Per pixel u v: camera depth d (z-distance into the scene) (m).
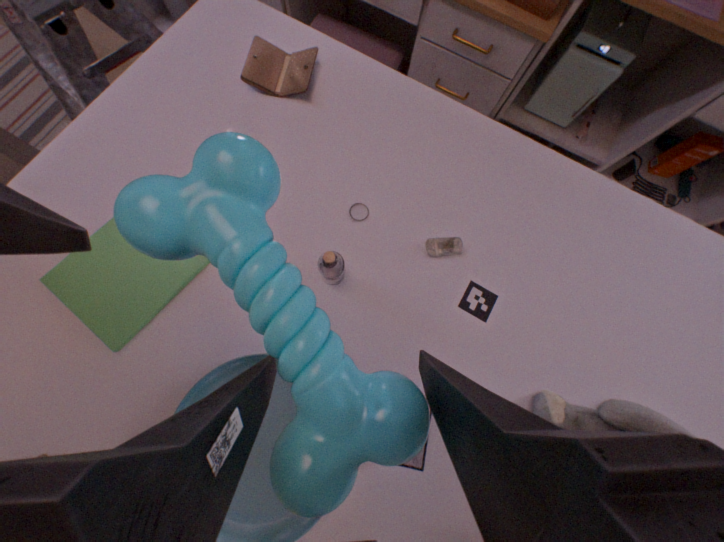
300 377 0.098
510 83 0.873
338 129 0.492
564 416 0.353
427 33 0.847
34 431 0.359
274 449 0.100
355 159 0.479
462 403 0.084
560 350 0.420
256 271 0.098
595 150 1.002
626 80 1.092
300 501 0.088
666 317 0.442
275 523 0.342
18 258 0.409
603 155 0.999
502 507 0.068
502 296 0.435
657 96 0.903
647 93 0.966
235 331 0.401
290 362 0.096
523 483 0.061
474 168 0.488
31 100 1.424
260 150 0.107
